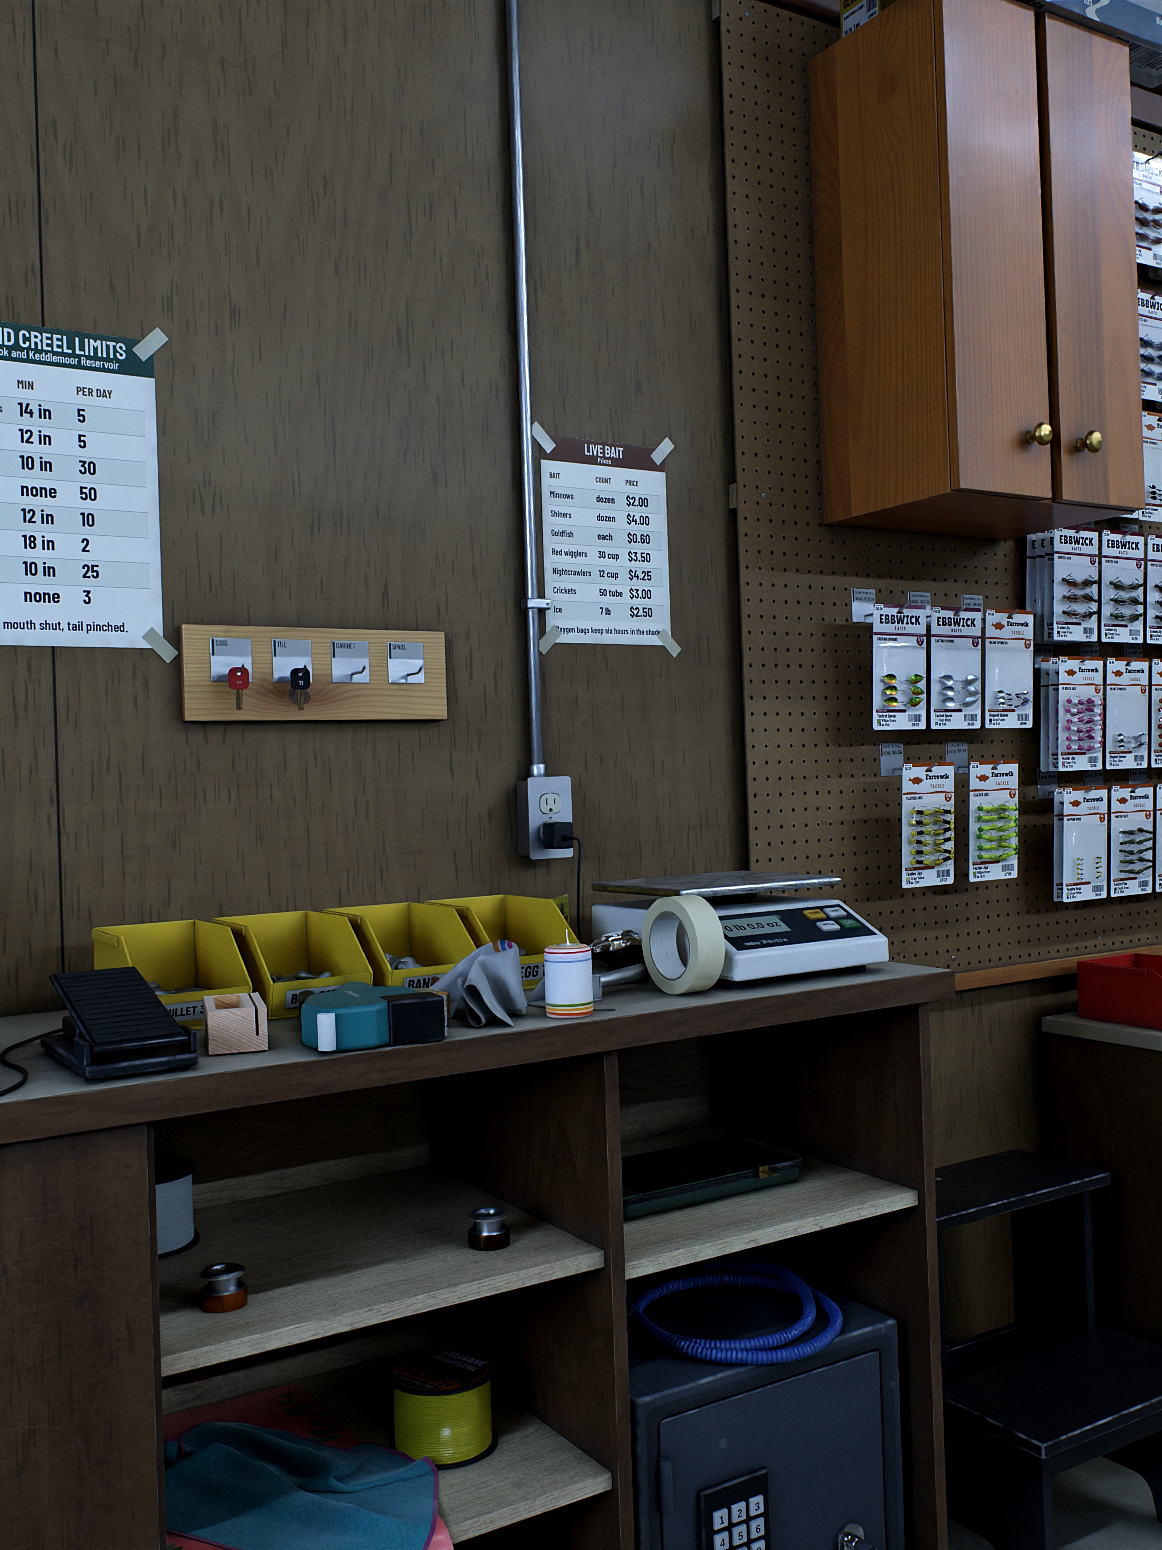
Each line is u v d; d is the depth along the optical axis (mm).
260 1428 1636
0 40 1656
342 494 1868
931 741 2392
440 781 1934
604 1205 1526
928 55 2054
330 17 1875
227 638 1765
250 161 1813
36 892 1655
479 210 1987
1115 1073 2391
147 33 1747
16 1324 1183
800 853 2234
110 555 1708
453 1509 1458
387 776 1893
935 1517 1762
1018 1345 2335
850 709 2297
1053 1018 2497
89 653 1693
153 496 1737
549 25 2055
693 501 2171
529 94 2034
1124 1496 2206
